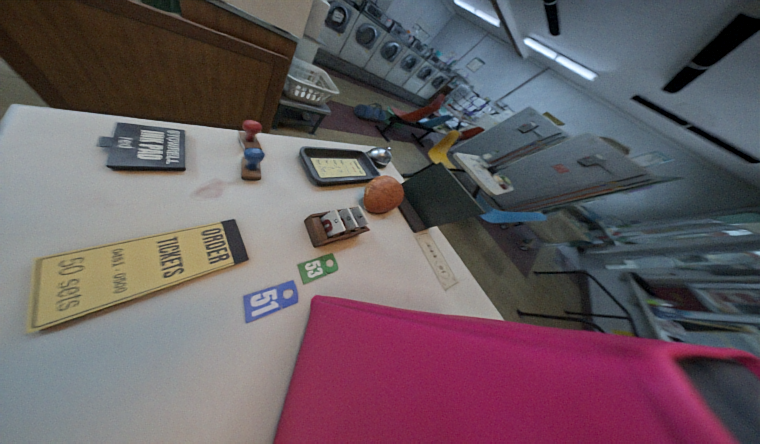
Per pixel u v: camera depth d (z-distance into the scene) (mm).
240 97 1128
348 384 124
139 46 754
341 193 400
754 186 3872
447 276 402
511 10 4474
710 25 1936
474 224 2526
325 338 172
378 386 106
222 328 191
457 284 401
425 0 7004
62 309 147
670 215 4640
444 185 409
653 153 2096
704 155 4160
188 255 204
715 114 2922
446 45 8234
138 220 210
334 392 130
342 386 127
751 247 2862
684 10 1981
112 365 148
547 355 65
